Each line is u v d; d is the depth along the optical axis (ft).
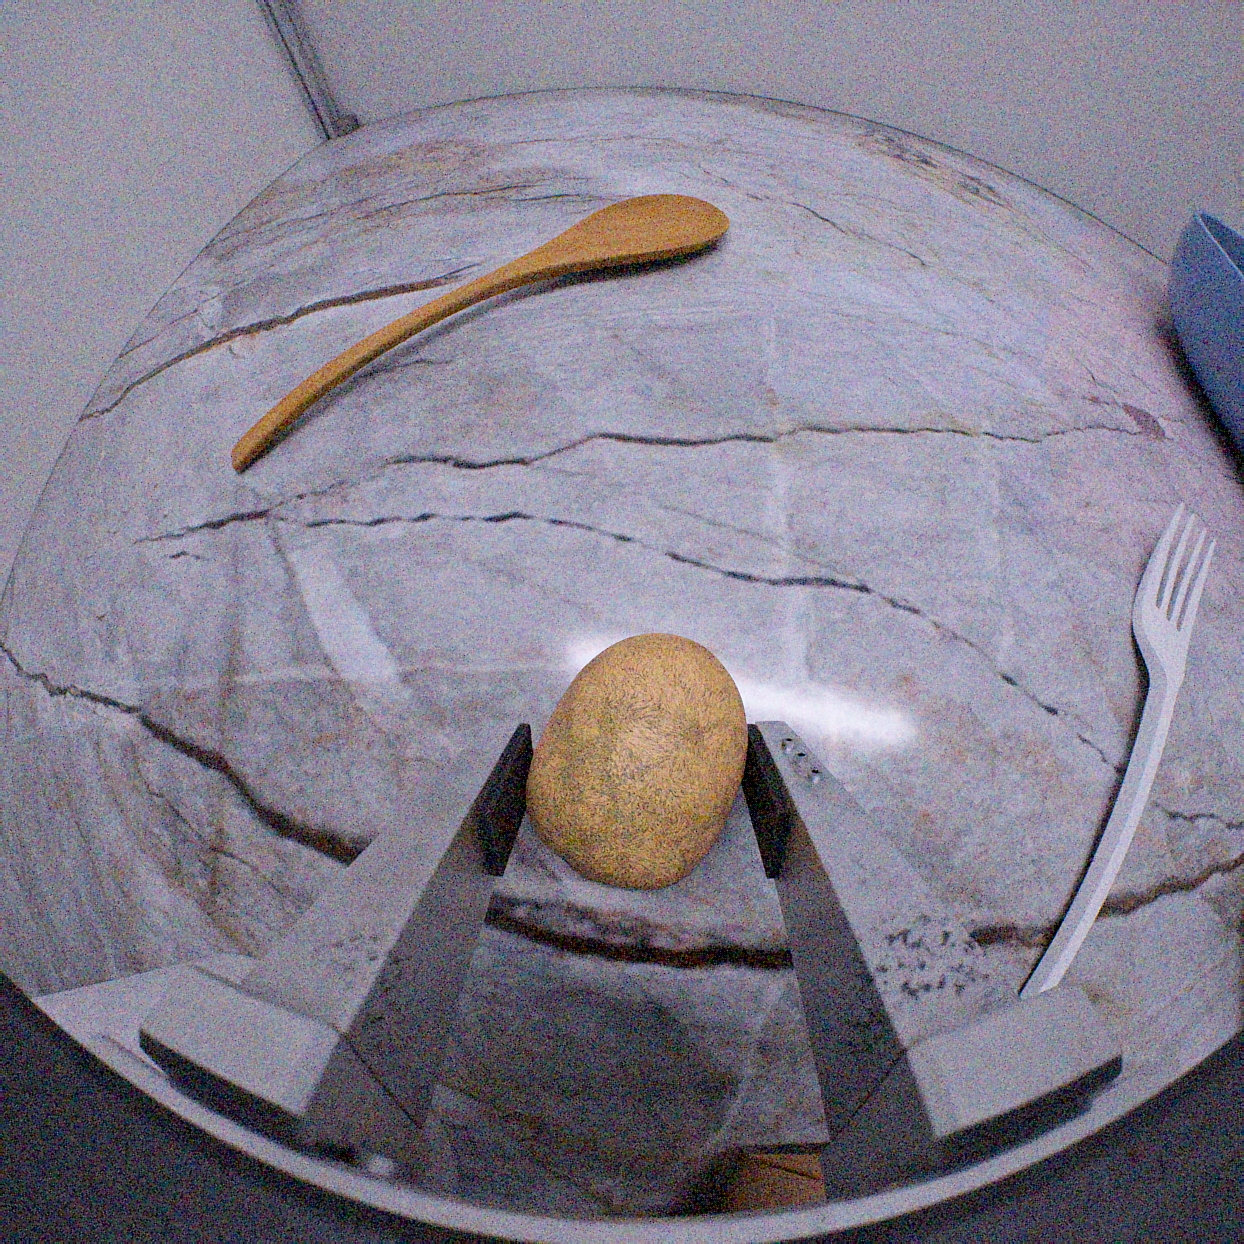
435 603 0.463
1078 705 0.396
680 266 0.571
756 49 0.658
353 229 0.688
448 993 0.183
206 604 0.486
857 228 0.596
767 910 0.377
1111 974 0.307
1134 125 0.380
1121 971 0.305
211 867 0.403
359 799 0.419
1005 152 0.666
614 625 0.447
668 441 0.493
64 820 0.420
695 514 0.470
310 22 0.533
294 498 0.511
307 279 0.651
